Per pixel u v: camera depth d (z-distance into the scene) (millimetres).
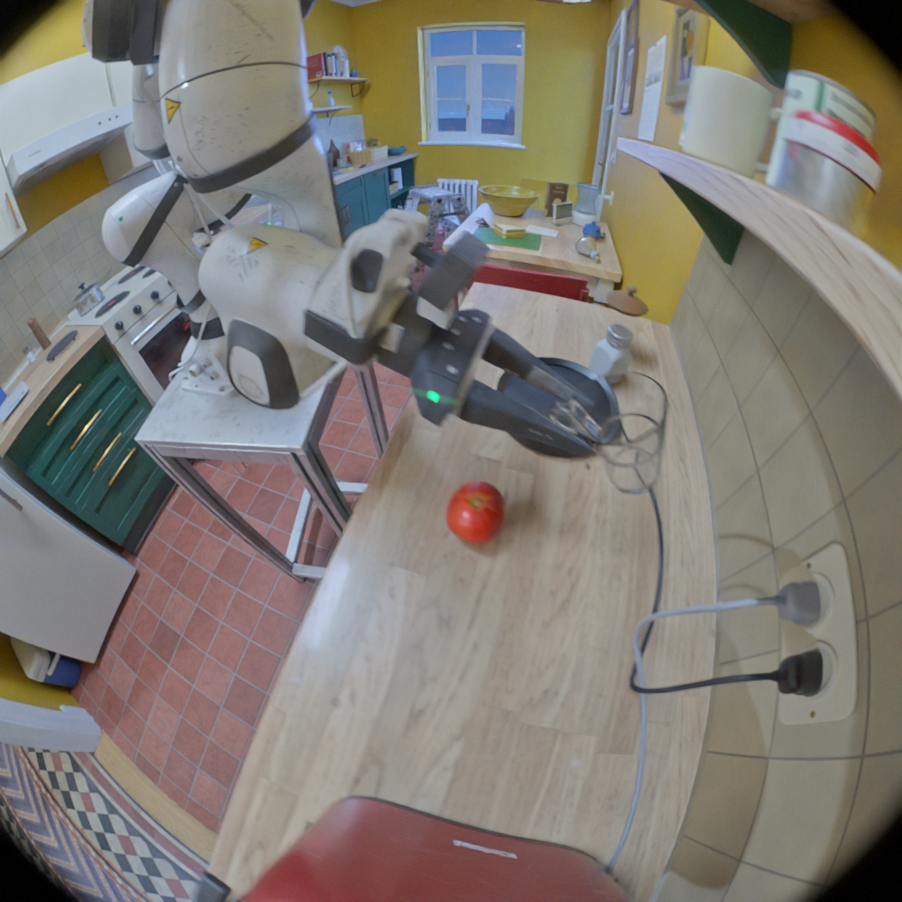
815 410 204
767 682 170
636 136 935
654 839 144
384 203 2646
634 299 473
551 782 209
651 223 812
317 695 266
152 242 306
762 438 290
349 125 2422
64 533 761
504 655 292
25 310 703
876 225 93
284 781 205
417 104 2344
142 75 88
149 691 844
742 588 263
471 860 123
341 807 170
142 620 1031
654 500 382
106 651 902
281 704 257
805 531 193
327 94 1957
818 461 193
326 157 230
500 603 325
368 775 218
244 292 221
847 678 87
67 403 779
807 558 182
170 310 1082
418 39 1752
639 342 591
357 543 368
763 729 143
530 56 1713
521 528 376
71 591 770
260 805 183
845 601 120
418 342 237
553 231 1385
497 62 1916
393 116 2487
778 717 135
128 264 308
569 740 234
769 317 284
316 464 527
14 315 651
